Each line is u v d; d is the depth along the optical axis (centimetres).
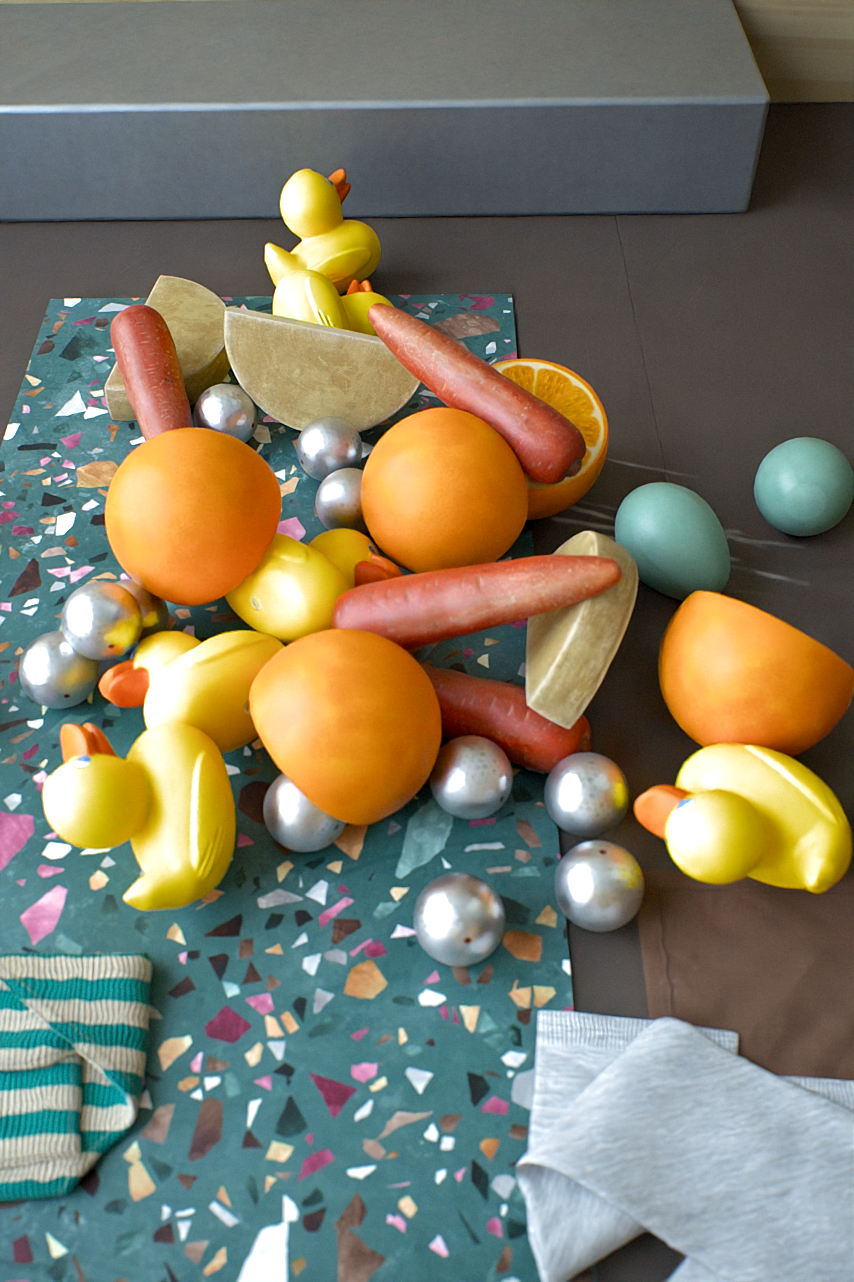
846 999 58.1
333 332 81.0
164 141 98.3
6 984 56.3
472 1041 56.9
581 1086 55.3
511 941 60.1
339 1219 51.9
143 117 96.8
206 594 68.0
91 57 101.5
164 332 82.5
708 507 72.6
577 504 80.6
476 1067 56.1
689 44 101.7
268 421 86.1
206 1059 56.5
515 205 102.4
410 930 60.6
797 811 58.3
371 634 62.0
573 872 58.5
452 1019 57.6
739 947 59.9
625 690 70.5
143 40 103.5
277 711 58.8
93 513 80.3
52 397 88.2
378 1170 53.2
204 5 107.9
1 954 57.4
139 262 99.7
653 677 71.1
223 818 59.0
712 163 99.7
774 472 74.7
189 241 101.7
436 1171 53.2
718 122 97.1
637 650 72.4
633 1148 52.2
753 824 56.6
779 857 58.8
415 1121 54.6
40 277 98.5
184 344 87.4
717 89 96.5
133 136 97.9
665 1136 52.9
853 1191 52.0
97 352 91.6
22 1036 55.5
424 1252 51.1
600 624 62.2
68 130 97.6
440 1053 56.5
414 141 98.3
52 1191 52.2
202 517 65.3
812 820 58.2
